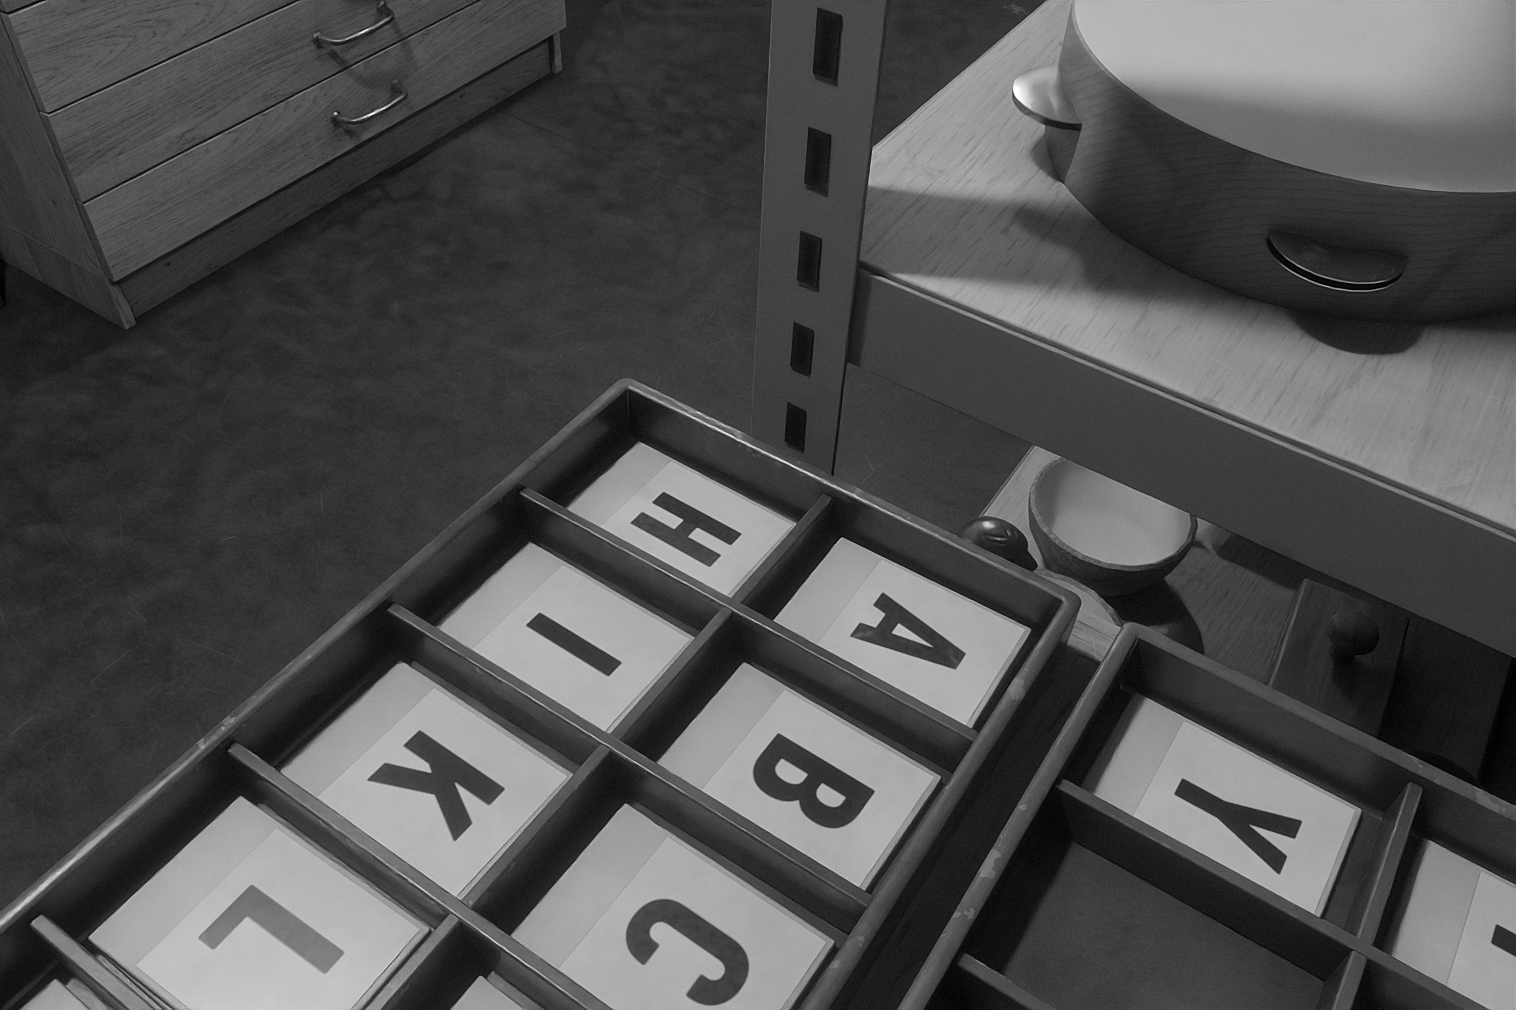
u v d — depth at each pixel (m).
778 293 0.442
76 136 1.601
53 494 1.586
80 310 1.839
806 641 0.363
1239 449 0.376
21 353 1.768
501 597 0.390
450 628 0.381
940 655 0.377
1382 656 0.808
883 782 0.349
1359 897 0.327
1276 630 0.850
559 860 0.333
